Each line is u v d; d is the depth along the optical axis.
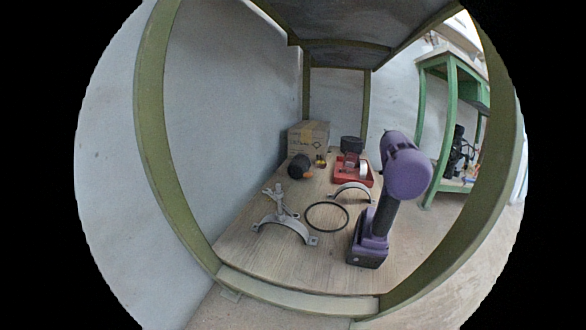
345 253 0.271
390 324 0.163
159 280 0.125
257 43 0.388
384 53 0.370
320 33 0.308
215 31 0.208
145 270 0.102
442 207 0.578
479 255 0.176
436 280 0.071
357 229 0.261
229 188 0.407
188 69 0.193
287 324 0.217
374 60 0.484
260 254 0.268
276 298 0.191
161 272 0.141
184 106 0.217
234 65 0.325
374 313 0.142
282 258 0.263
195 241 0.181
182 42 0.145
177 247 0.207
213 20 0.181
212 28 0.194
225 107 0.342
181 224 0.157
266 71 0.500
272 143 0.672
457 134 0.434
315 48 0.449
